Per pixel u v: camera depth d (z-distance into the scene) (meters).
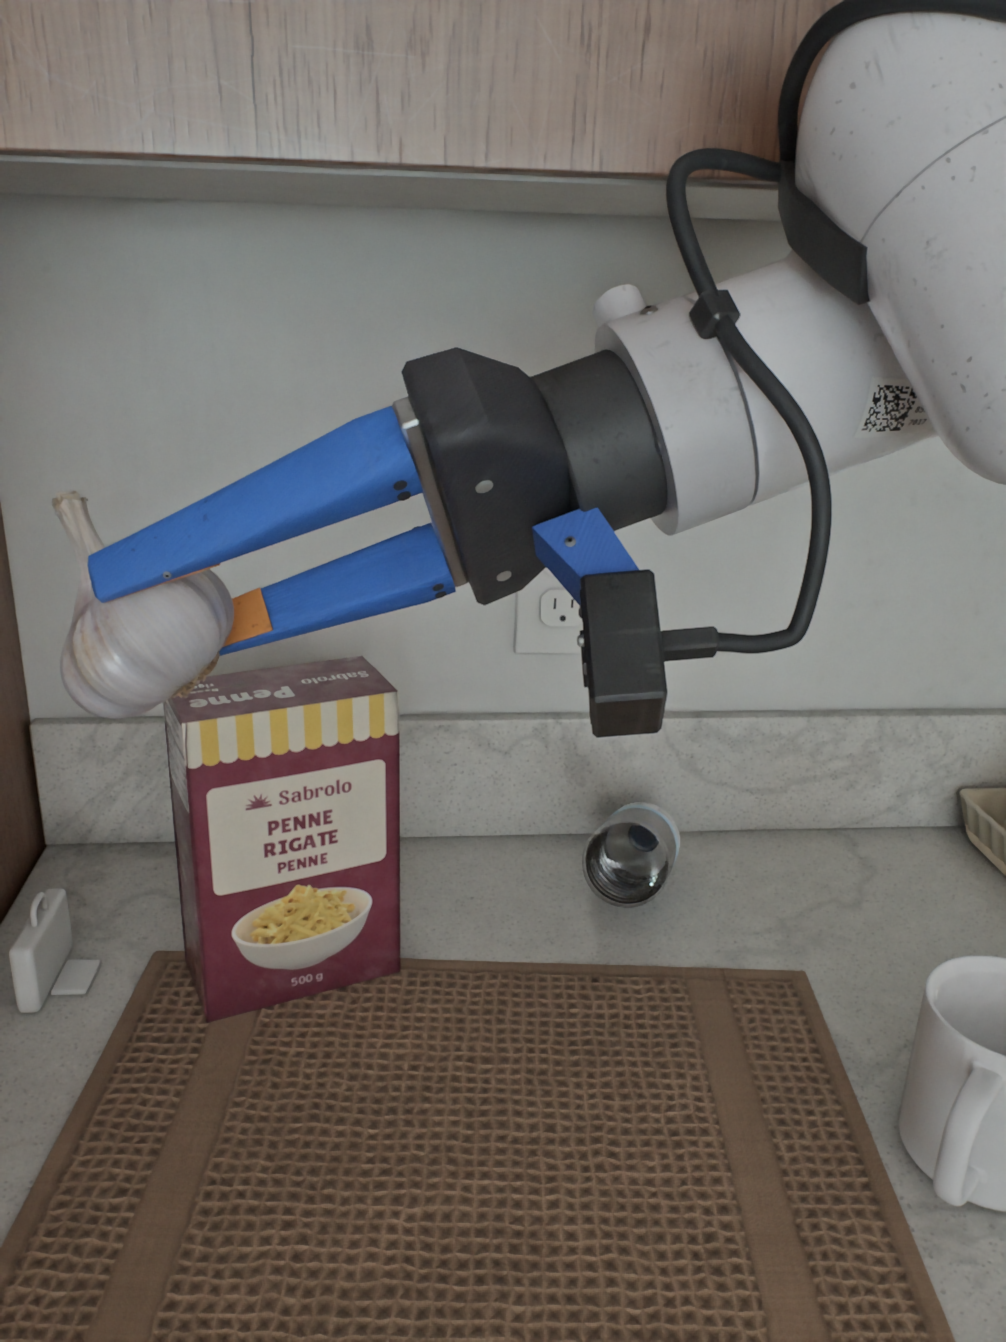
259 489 0.329
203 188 0.545
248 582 0.780
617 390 0.345
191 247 0.698
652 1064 0.614
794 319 0.339
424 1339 0.454
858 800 0.874
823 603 0.828
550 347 0.742
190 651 0.349
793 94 0.320
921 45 0.276
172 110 0.379
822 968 0.707
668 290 0.736
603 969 0.694
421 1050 0.619
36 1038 0.622
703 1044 0.631
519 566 0.395
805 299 0.341
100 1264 0.483
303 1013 0.645
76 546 0.351
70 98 0.375
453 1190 0.527
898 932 0.748
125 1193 0.519
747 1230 0.510
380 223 0.704
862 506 0.803
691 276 0.335
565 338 0.740
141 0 0.366
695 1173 0.541
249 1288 0.474
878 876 0.816
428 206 0.671
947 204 0.272
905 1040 0.643
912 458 0.794
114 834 0.822
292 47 0.375
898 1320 0.469
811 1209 0.523
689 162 0.333
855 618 0.835
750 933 0.741
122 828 0.821
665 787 0.853
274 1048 0.617
